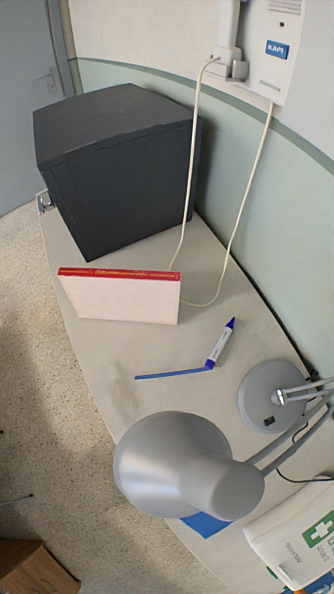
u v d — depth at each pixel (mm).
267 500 296
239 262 559
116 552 644
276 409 370
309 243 321
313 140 160
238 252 543
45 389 1134
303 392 382
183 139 367
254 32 148
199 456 152
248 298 505
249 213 434
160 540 712
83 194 375
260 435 370
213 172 476
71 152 294
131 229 523
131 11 289
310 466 322
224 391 415
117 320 483
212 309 494
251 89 232
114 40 465
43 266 1506
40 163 280
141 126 317
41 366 1195
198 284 521
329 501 206
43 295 1404
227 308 494
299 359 437
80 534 697
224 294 509
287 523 207
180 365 441
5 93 899
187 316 487
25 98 1029
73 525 728
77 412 1085
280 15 97
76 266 544
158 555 645
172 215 550
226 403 404
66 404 1102
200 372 434
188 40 264
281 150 279
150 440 183
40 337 1276
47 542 613
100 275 372
